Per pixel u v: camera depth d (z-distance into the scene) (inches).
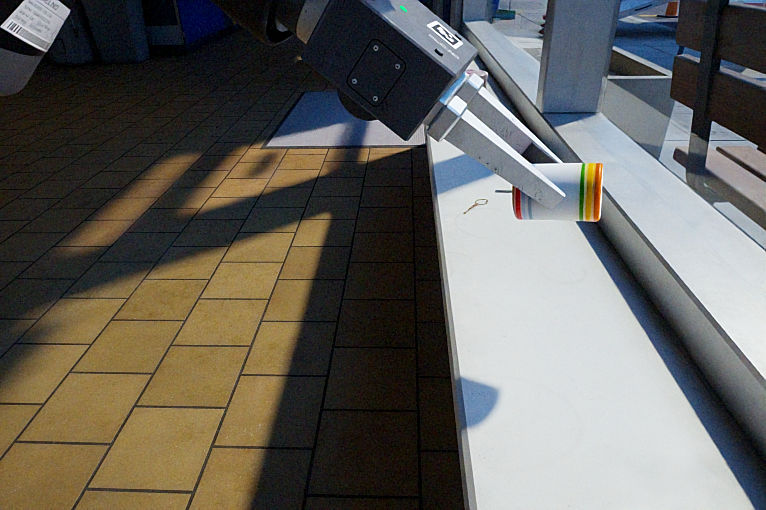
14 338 52.83
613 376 15.51
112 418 43.29
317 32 12.86
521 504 11.99
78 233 73.05
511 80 43.83
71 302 58.23
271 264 64.46
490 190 27.78
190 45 216.23
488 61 56.01
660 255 18.27
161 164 96.91
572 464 12.89
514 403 14.69
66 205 81.61
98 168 95.90
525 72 46.07
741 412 13.63
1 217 78.33
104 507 36.19
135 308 56.96
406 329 52.73
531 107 36.79
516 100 41.81
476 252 22.11
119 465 39.21
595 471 12.70
